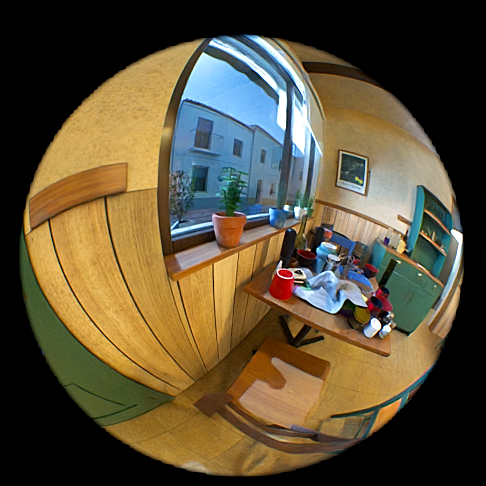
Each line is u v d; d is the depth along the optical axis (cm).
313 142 105.1
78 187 7.2
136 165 14.8
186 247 38.8
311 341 94.9
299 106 58.4
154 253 24.5
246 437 26.6
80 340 10.1
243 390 35.9
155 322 29.1
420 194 41.7
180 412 38.3
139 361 25.8
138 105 7.5
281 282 46.0
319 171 123.1
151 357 29.8
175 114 17.7
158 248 24.9
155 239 23.7
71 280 10.0
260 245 61.8
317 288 51.5
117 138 9.2
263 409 27.8
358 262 68.1
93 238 13.1
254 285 54.8
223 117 465.3
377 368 50.4
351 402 33.3
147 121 11.3
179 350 40.6
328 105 76.6
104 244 15.2
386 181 82.0
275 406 28.7
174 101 14.7
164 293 29.5
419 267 52.8
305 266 71.9
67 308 8.7
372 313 31.8
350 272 69.5
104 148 8.4
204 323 48.1
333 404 39.1
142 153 14.5
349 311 41.1
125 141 10.7
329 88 40.3
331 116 86.1
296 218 104.7
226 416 9.5
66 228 7.9
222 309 55.2
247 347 94.9
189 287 36.0
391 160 62.4
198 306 41.9
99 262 15.0
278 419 22.7
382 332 26.0
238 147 682.7
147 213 20.4
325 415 32.4
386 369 42.7
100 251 14.8
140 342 25.8
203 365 62.3
